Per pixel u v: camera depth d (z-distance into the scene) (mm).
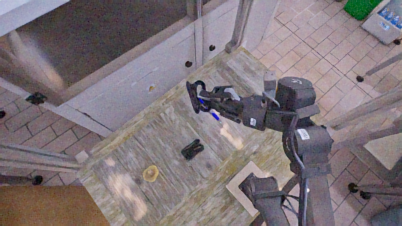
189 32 857
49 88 649
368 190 1250
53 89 696
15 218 636
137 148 732
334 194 1373
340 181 1404
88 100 749
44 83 703
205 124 773
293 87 320
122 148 730
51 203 823
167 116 779
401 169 1134
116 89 811
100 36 781
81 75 719
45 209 770
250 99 391
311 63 1741
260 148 749
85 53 752
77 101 714
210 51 1118
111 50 761
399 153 1156
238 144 751
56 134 1444
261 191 535
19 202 697
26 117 1479
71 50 754
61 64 732
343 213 1333
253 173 699
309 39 1831
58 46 758
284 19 1904
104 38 779
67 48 756
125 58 751
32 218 692
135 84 873
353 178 1415
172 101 802
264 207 496
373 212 1342
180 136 753
